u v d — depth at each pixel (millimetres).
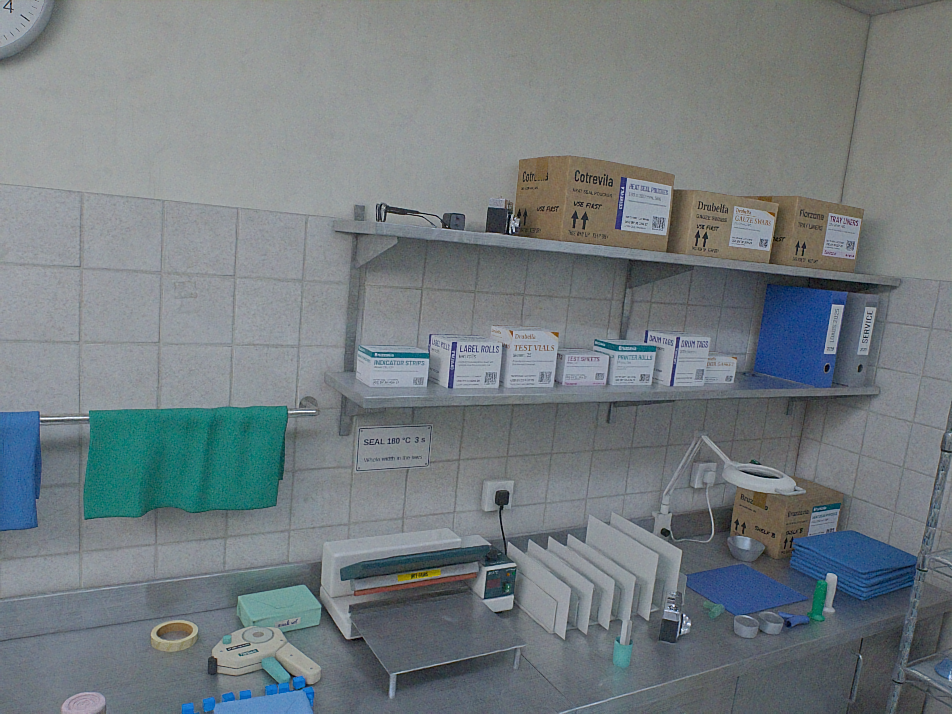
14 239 1399
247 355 1658
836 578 1984
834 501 2424
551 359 1815
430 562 1661
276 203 1626
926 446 2287
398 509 1923
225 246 1590
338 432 1800
